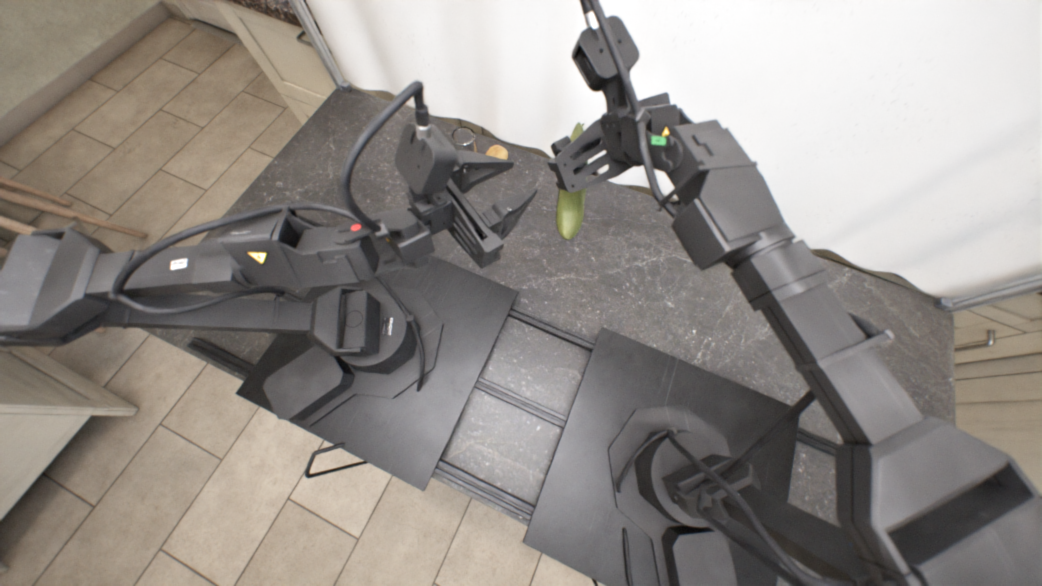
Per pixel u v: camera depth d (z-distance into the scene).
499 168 0.448
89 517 1.261
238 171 1.819
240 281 0.338
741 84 0.568
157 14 2.183
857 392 0.225
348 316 0.547
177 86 2.024
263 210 0.321
